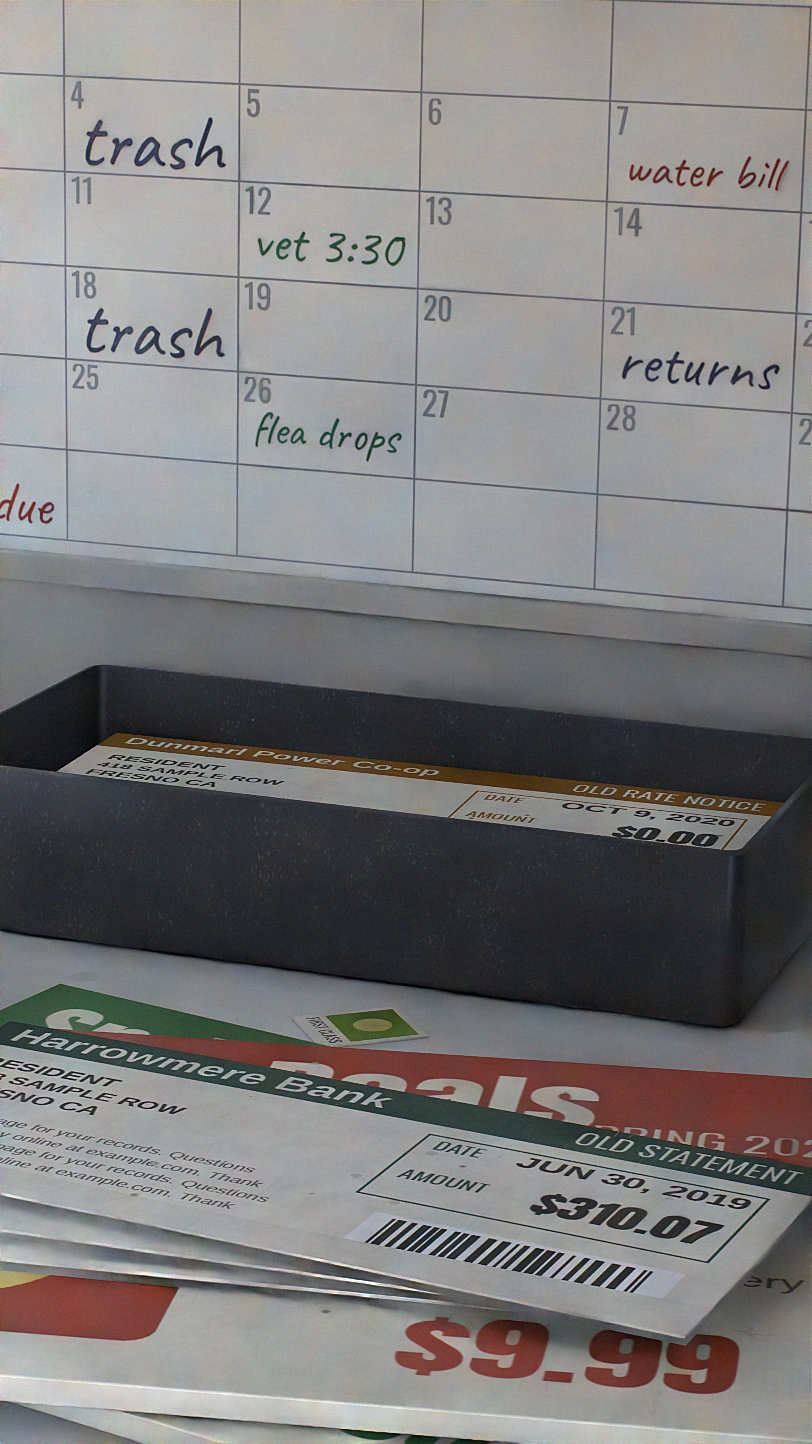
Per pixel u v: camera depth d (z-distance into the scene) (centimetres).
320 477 107.9
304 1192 75.4
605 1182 76.1
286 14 104.7
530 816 100.4
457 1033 92.1
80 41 107.2
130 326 108.9
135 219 108.0
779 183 100.8
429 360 105.8
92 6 106.8
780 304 101.6
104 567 110.8
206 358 108.2
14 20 107.8
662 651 106.3
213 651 111.4
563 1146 78.1
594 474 104.8
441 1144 78.1
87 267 108.9
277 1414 67.9
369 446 107.1
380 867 94.8
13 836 98.5
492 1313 71.7
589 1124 82.3
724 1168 76.9
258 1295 72.5
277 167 106.0
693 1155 77.6
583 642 107.1
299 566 108.8
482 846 93.6
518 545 106.2
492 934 94.2
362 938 95.5
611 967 93.2
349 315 106.3
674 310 102.8
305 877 95.7
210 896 96.8
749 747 103.3
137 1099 80.7
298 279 106.6
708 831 99.2
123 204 108.0
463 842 93.8
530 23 102.2
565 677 107.5
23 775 97.9
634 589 105.2
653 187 102.1
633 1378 68.8
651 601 105.1
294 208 106.1
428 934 94.8
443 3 103.0
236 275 107.3
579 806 101.4
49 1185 75.7
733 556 103.9
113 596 112.2
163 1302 72.1
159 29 106.2
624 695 107.0
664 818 100.4
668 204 102.0
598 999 93.5
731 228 101.6
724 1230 73.7
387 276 105.6
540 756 105.7
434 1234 73.3
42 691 106.6
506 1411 67.3
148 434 109.5
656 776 104.5
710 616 104.4
